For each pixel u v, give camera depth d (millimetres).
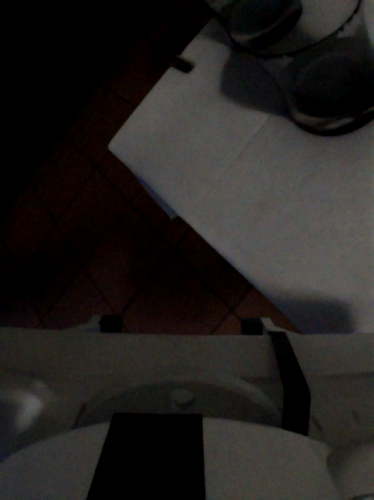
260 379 124
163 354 139
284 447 53
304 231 286
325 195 285
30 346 139
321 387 121
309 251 279
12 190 1938
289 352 130
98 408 96
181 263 1293
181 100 398
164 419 56
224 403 97
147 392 96
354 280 255
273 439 54
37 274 1689
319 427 95
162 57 1694
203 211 340
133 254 1415
